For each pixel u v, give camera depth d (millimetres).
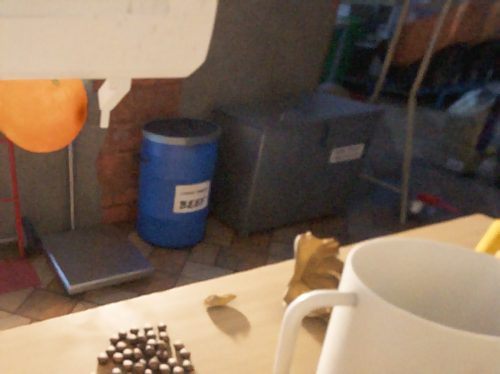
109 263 2069
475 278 365
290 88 2469
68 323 537
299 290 505
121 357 476
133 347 497
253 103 2361
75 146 2248
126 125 2279
